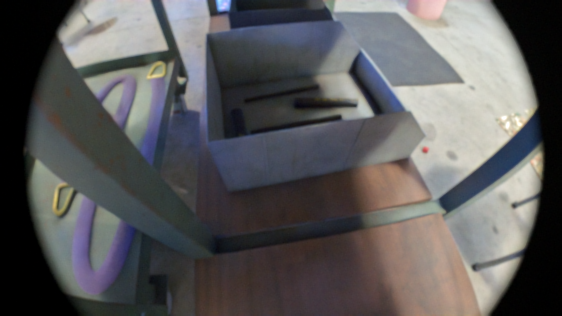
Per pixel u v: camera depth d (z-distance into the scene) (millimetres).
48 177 563
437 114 1022
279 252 474
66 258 443
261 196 546
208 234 446
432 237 489
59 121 123
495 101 1099
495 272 622
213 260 462
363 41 1362
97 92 769
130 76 810
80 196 535
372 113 704
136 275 399
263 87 770
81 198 532
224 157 428
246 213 522
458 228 715
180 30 1458
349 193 552
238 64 705
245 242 504
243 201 538
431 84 1138
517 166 349
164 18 709
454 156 886
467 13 1825
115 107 721
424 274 445
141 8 1728
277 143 428
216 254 470
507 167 368
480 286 603
